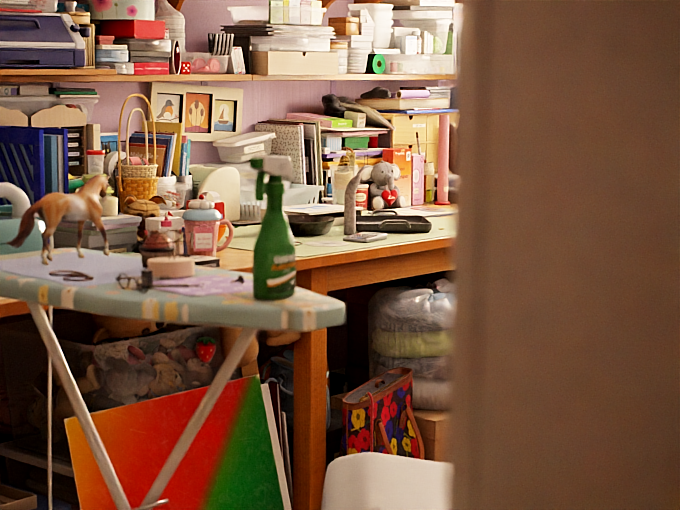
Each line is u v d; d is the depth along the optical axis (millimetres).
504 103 658
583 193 635
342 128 4726
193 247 3520
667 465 621
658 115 607
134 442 3341
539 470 666
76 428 3223
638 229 619
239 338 2292
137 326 3439
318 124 4649
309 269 3649
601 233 631
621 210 624
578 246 640
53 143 3667
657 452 624
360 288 4530
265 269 2173
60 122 3981
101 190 2650
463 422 695
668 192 608
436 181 5138
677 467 618
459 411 696
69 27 3801
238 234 4046
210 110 4569
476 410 689
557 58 637
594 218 633
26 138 3652
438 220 4450
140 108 4363
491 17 658
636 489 632
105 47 3937
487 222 671
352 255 3734
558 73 638
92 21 4063
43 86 3957
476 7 666
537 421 664
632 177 618
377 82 5232
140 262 2578
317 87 4980
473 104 672
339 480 2808
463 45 673
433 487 2788
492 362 677
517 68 652
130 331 3441
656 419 622
